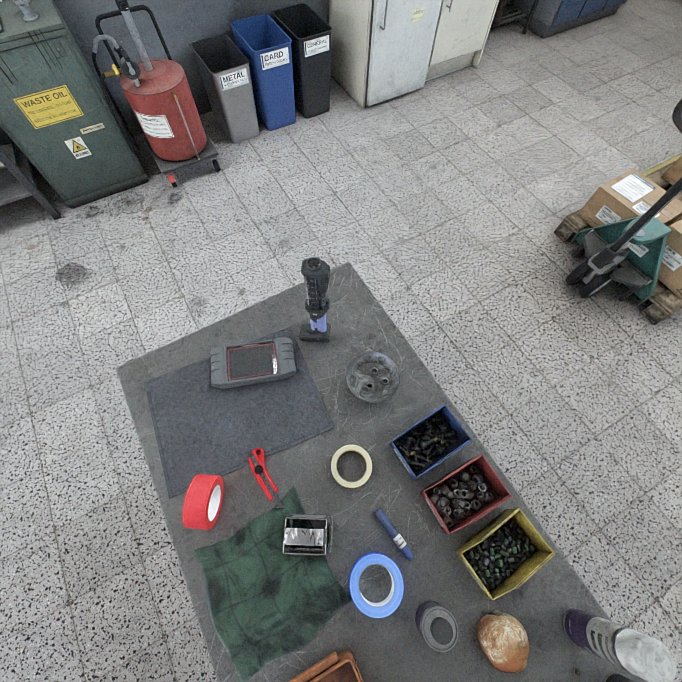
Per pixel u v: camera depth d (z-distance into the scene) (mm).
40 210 2442
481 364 1971
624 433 1813
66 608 1481
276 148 2738
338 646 773
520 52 3354
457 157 2709
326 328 1057
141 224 2394
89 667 1400
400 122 2887
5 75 1787
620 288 2199
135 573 1536
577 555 1578
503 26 3559
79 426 1807
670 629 1466
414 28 2596
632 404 1879
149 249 2303
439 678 751
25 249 2295
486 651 742
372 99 2886
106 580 1524
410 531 870
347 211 2460
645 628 1467
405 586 821
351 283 1186
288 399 1008
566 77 3181
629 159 2714
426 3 2497
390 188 2560
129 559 1558
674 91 3101
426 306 2132
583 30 3537
